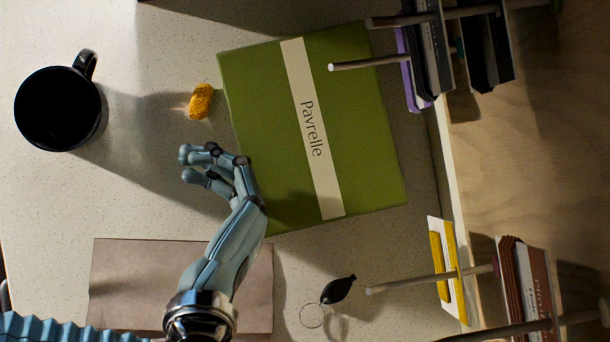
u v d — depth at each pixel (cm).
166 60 131.6
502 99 85.7
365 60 95.8
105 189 131.2
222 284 106.1
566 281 76.0
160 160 131.5
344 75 124.1
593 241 68.2
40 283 130.8
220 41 131.9
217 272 105.9
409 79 102.3
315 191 123.9
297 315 132.2
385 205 124.3
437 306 133.1
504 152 88.0
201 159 115.2
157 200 131.5
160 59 131.5
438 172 131.0
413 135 133.0
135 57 131.4
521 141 82.0
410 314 132.9
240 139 123.5
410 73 102.4
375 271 132.7
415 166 133.0
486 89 73.4
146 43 131.5
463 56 96.5
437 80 69.4
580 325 74.2
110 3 131.3
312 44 123.9
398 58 96.1
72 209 131.0
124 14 131.3
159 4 131.5
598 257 67.7
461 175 107.7
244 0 132.0
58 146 121.8
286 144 123.8
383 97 124.4
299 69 123.8
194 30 131.7
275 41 123.7
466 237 110.5
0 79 130.6
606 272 66.6
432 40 68.8
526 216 84.3
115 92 131.3
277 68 123.7
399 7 132.9
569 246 73.8
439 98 122.2
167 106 131.6
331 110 124.0
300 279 132.3
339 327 132.5
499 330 66.1
